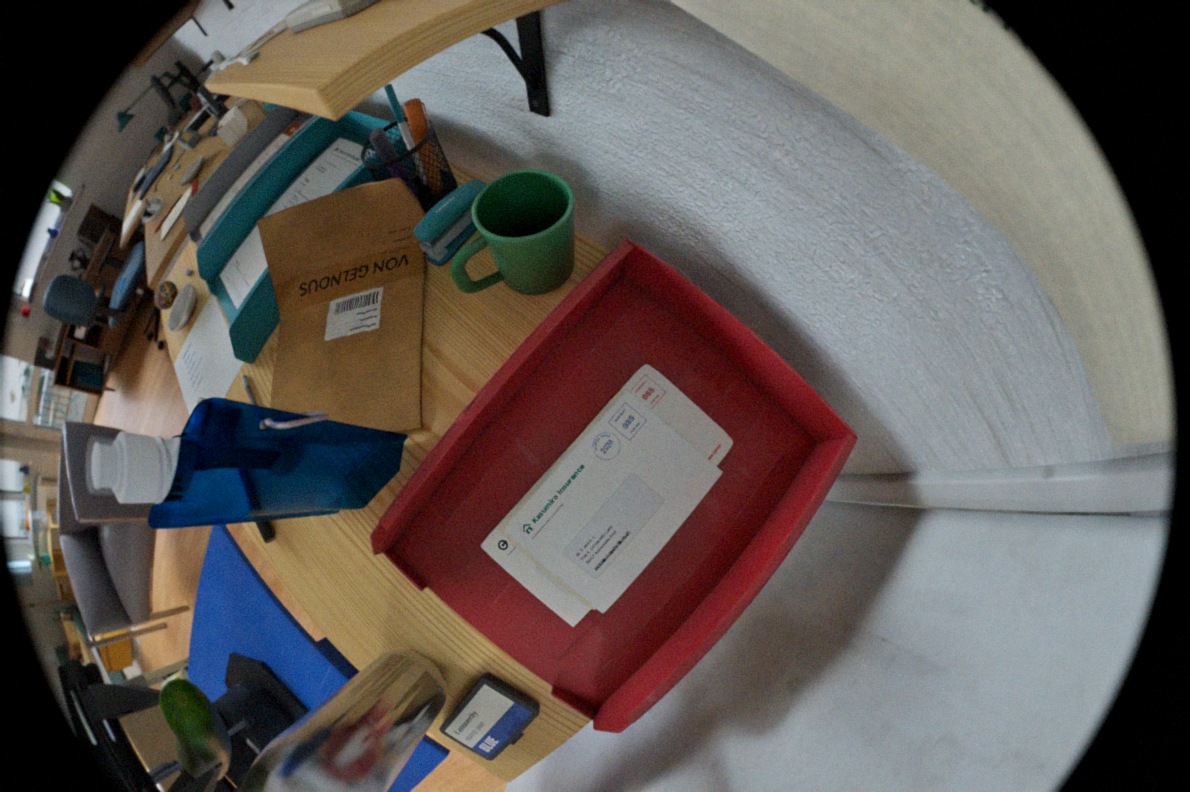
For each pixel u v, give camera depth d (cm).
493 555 30.1
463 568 30.1
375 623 29.8
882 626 24.8
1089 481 6.5
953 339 14.8
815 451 30.2
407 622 29.9
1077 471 7.8
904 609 23.6
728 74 12.1
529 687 29.3
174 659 91.1
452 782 91.0
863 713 19.2
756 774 22.8
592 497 30.3
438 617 30.0
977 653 12.8
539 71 18.3
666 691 23.1
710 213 23.9
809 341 27.8
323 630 29.6
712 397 31.5
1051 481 10.4
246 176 36.4
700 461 30.5
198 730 6.4
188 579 97.6
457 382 32.1
